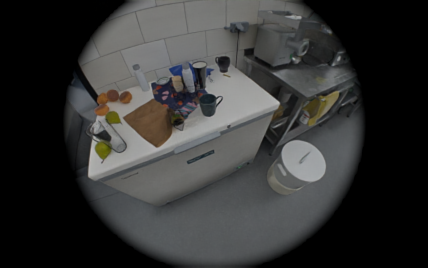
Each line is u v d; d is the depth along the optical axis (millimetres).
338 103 1318
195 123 636
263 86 1619
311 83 848
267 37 893
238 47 1106
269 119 809
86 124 1859
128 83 922
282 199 1120
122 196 1177
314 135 1558
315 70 973
